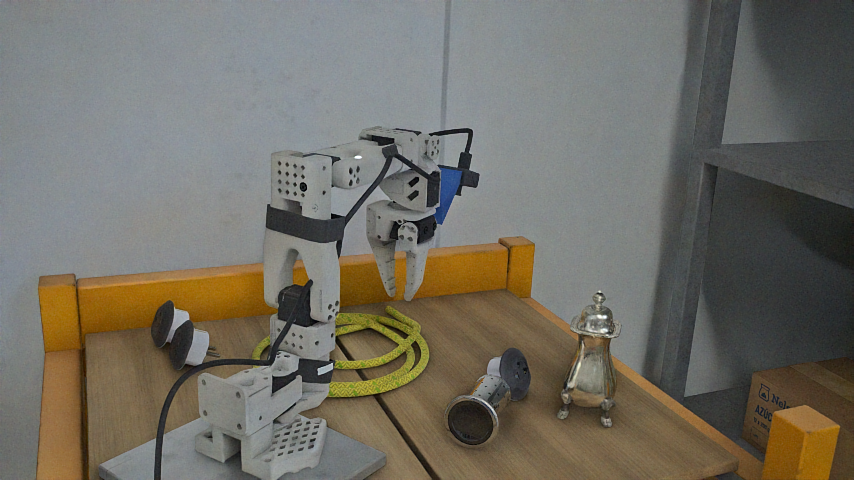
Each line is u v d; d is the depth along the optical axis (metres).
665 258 1.354
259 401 0.661
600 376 0.789
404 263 1.092
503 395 0.787
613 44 1.198
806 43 1.338
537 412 0.818
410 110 1.107
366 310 1.056
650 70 1.236
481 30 1.113
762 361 1.516
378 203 0.852
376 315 1.018
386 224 0.828
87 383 0.835
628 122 1.248
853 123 1.431
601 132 1.234
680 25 1.233
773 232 1.431
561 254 1.271
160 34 0.960
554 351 0.958
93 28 0.931
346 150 0.751
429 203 0.816
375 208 0.836
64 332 0.946
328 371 0.743
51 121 0.942
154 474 0.623
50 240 0.979
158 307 0.982
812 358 1.568
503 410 0.820
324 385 0.744
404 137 0.775
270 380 0.679
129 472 0.667
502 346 0.966
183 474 0.668
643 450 0.757
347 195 1.108
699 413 1.296
